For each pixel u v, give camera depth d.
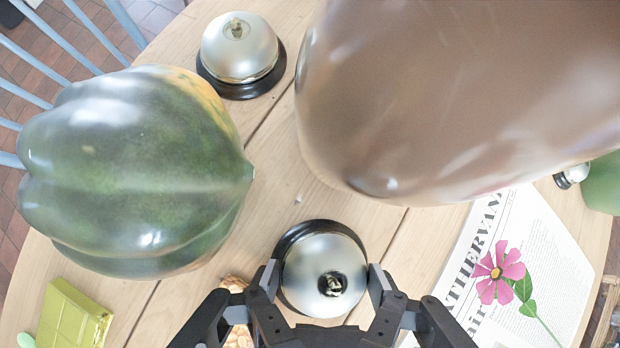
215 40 0.154
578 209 0.260
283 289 0.160
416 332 0.112
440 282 0.198
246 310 0.117
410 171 0.065
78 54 0.314
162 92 0.084
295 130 0.197
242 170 0.114
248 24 0.159
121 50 0.887
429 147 0.053
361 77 0.055
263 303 0.112
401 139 0.057
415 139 0.054
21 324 0.128
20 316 0.129
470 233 0.210
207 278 0.171
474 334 0.198
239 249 0.178
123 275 0.086
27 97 0.259
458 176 0.057
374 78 0.052
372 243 0.196
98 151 0.066
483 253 0.210
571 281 0.237
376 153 0.068
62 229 0.065
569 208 0.255
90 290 0.151
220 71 0.166
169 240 0.082
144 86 0.082
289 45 0.207
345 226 0.189
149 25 0.924
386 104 0.053
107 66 0.868
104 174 0.067
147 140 0.073
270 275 0.141
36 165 0.064
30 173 0.068
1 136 0.720
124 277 0.088
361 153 0.074
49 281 0.143
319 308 0.144
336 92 0.066
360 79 0.056
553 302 0.225
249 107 0.193
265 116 0.197
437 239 0.207
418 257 0.202
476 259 0.207
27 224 0.716
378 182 0.081
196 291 0.168
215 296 0.114
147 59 0.183
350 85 0.060
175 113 0.084
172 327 0.160
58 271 0.147
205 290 0.169
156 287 0.167
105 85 0.078
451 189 0.065
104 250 0.071
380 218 0.200
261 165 0.189
